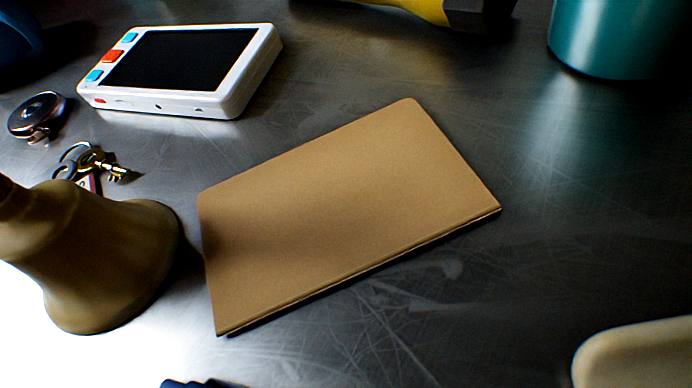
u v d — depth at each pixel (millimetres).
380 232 183
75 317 195
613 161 178
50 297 194
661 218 159
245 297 183
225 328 176
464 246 174
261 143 246
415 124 216
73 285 186
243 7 354
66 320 198
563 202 173
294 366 164
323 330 170
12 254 169
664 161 172
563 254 161
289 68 283
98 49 384
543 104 206
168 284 205
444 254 174
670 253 151
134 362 185
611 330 126
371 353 159
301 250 189
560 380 138
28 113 321
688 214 157
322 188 208
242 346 175
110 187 261
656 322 124
